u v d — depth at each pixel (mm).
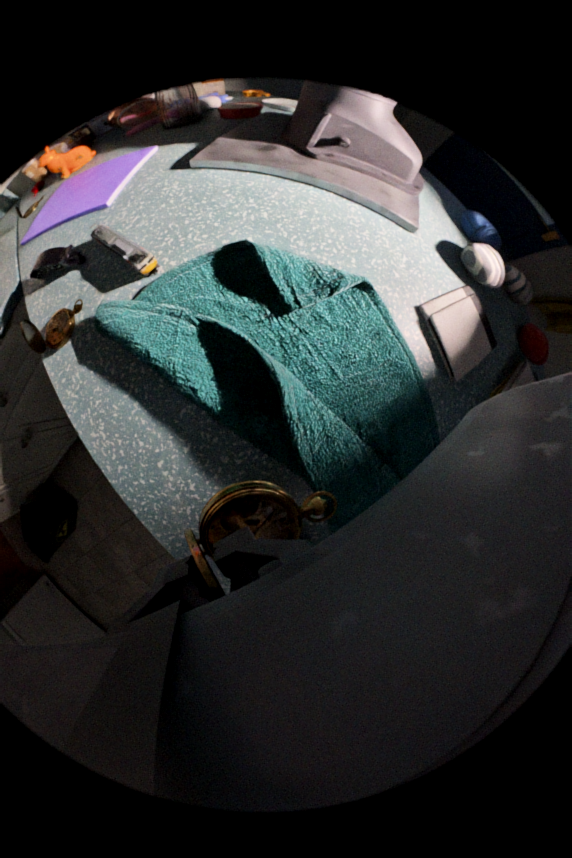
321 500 103
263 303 171
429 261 162
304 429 162
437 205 132
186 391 168
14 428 423
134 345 155
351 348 181
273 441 175
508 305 168
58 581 1309
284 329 176
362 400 191
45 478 946
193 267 159
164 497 206
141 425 191
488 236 103
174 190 133
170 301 166
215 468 202
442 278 166
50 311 156
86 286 156
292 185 139
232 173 131
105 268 154
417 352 186
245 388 175
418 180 102
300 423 161
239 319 173
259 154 109
